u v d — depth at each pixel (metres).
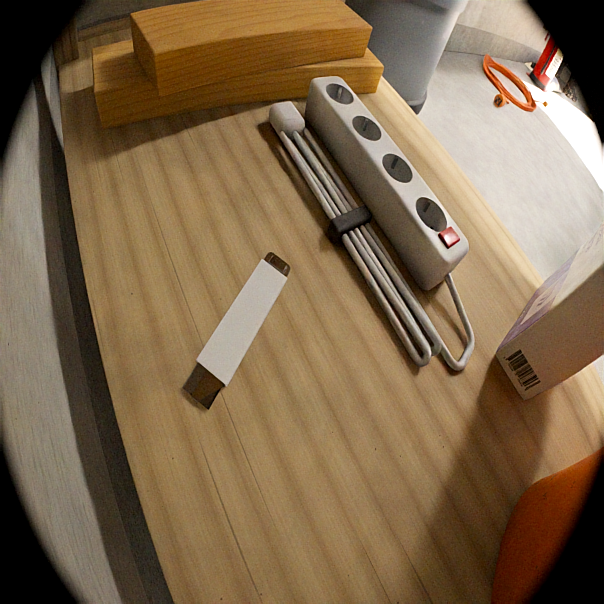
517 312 0.332
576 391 0.306
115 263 0.234
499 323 0.316
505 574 0.188
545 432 0.270
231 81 0.337
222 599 0.161
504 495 0.231
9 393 0.128
